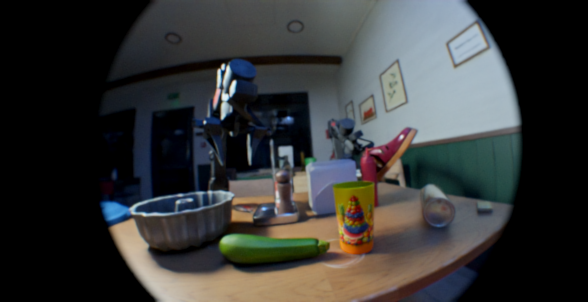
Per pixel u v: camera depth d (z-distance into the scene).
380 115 1.967
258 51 2.584
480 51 0.679
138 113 2.873
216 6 1.546
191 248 0.291
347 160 0.541
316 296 0.173
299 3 1.706
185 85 3.096
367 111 2.276
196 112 3.083
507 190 0.605
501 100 0.626
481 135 0.770
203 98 3.130
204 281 0.194
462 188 0.925
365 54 2.138
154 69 2.402
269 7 1.719
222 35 2.063
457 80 0.908
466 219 0.290
